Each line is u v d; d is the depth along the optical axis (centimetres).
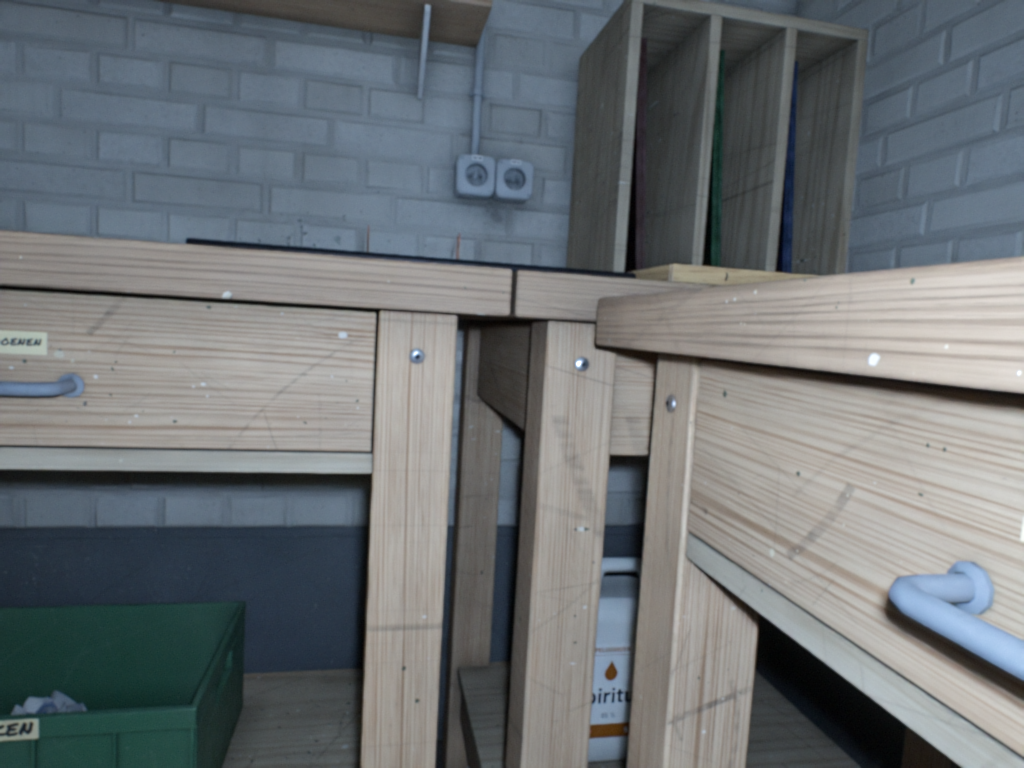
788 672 131.1
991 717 24.8
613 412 67.4
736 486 42.6
